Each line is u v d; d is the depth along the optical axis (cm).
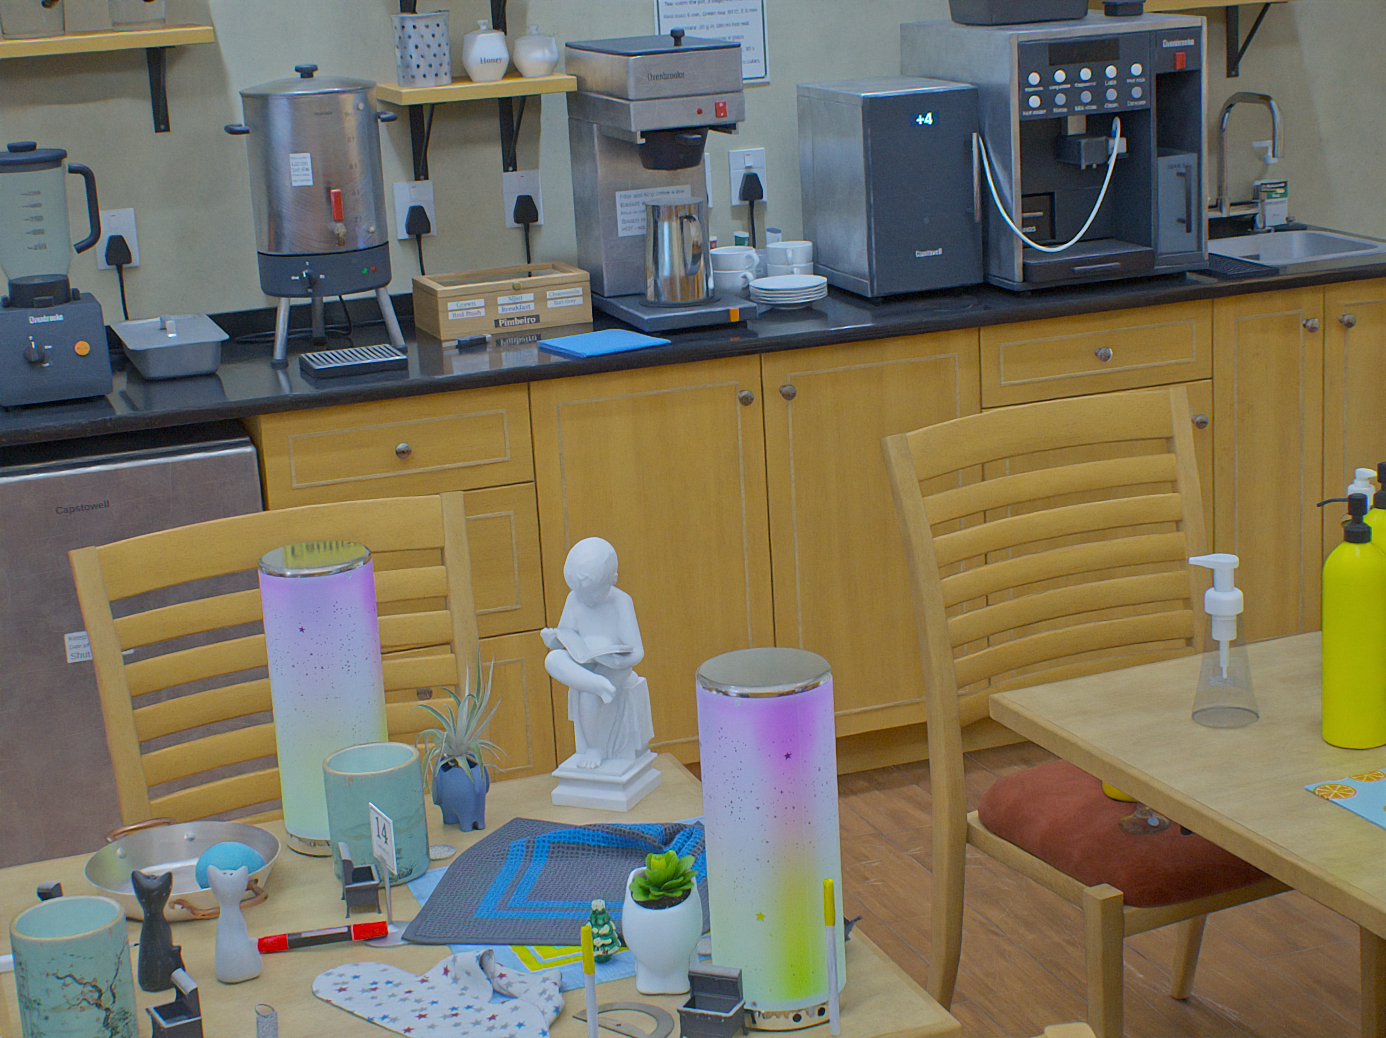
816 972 220.5
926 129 472.6
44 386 424.0
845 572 471.2
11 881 265.8
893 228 474.7
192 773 313.5
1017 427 354.9
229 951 236.5
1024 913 419.1
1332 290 493.9
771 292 475.3
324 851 267.0
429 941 243.4
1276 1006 380.3
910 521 342.2
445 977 234.7
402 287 494.4
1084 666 359.8
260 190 447.7
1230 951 400.1
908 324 460.9
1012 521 353.7
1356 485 312.1
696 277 463.7
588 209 480.3
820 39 512.6
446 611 324.3
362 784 254.9
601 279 478.5
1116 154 483.3
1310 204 560.0
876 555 472.7
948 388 470.2
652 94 447.9
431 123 477.5
